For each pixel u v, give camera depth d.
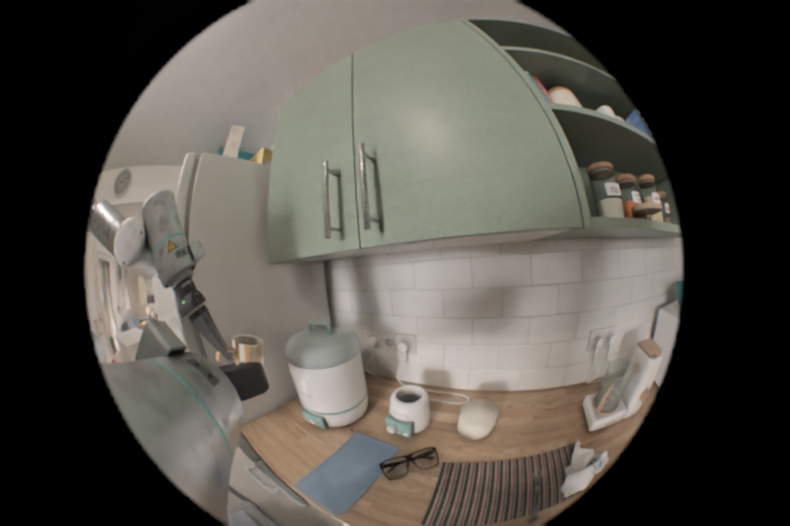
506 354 0.506
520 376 0.475
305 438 0.383
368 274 0.753
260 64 0.361
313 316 0.765
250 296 0.525
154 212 0.141
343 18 0.222
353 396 0.475
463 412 0.393
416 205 0.297
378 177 0.327
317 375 0.428
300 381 0.438
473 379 0.566
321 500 0.164
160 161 0.513
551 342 0.421
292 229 0.471
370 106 0.319
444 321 0.614
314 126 0.413
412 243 0.340
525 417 0.339
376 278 0.735
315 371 0.428
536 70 0.154
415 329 0.670
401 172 0.304
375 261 0.731
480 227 0.251
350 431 0.435
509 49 0.128
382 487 0.224
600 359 0.288
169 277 0.178
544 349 0.433
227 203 0.445
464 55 0.188
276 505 0.291
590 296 0.340
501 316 0.515
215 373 0.094
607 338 0.271
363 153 0.292
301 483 0.206
